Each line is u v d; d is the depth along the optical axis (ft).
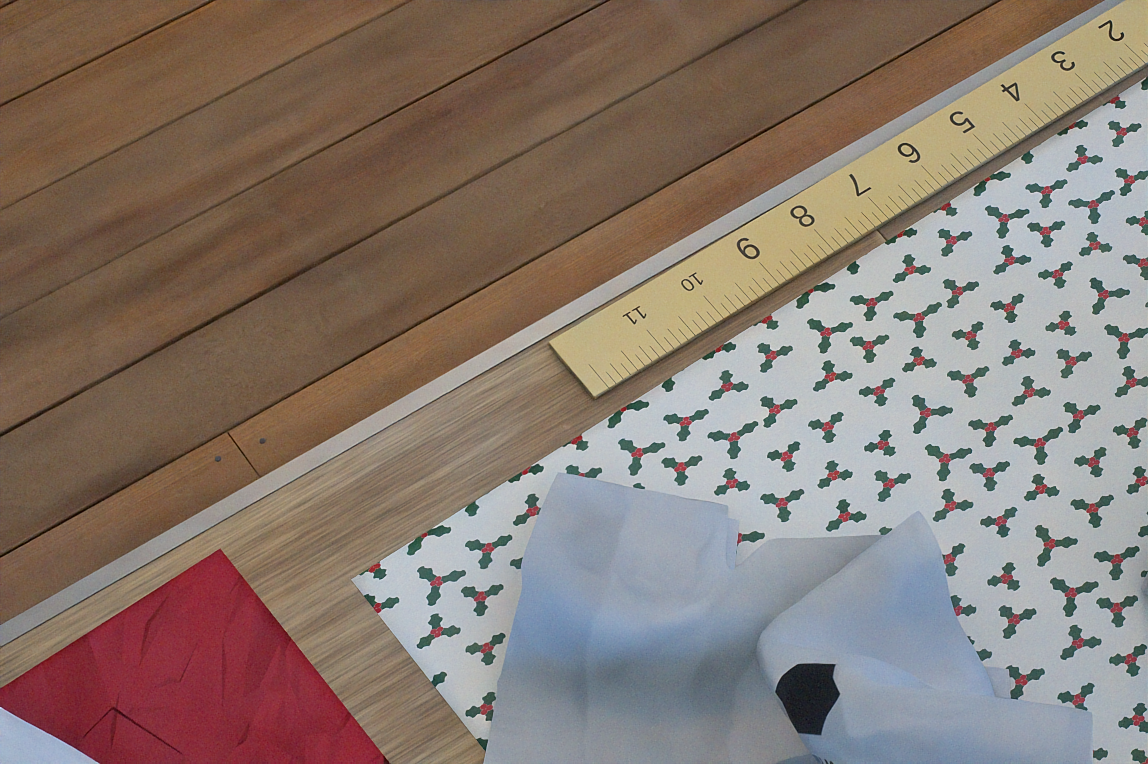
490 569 2.885
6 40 6.361
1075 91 3.246
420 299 5.985
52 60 6.331
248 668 2.816
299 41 6.378
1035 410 3.009
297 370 5.877
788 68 6.364
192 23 6.401
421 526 2.913
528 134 6.242
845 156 3.194
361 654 2.828
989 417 3.003
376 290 5.996
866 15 6.457
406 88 6.308
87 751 2.761
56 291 5.973
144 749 2.764
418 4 6.447
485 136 6.236
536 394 3.007
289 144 6.211
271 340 5.918
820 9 6.465
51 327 5.925
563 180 6.172
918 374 3.032
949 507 2.939
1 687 2.799
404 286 6.003
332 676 2.814
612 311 3.058
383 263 6.036
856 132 6.265
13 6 6.418
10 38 6.364
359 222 6.096
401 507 2.925
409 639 2.838
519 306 5.981
